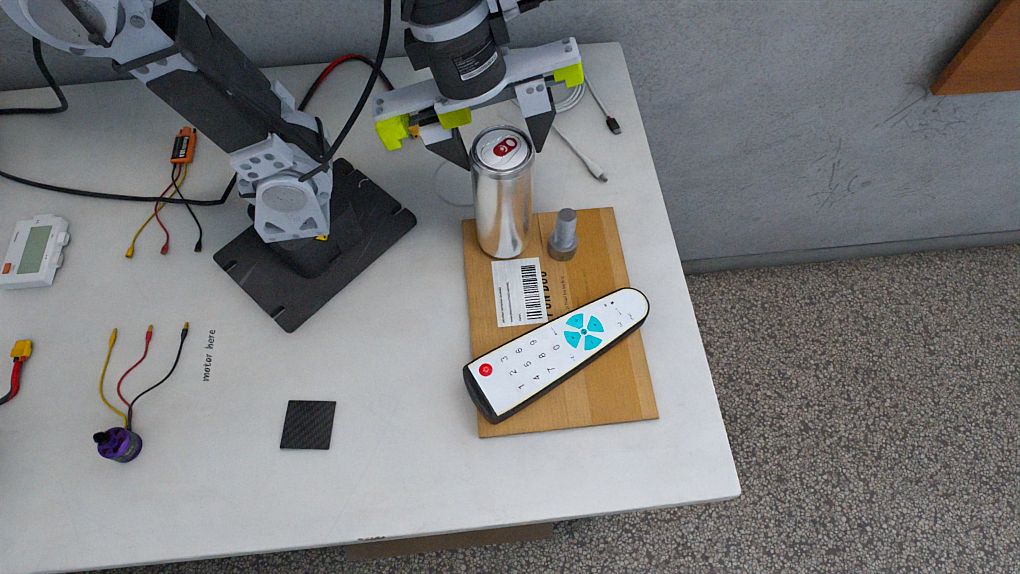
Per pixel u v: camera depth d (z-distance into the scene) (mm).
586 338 552
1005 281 1463
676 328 584
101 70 742
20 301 591
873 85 927
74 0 311
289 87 729
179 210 644
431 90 443
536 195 656
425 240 628
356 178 653
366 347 572
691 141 1006
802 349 1375
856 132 1031
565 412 540
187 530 494
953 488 1231
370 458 524
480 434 530
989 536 1187
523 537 1108
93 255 617
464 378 531
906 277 1466
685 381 559
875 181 1181
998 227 1429
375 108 448
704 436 535
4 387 550
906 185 1208
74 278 604
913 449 1269
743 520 1201
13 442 526
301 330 580
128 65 364
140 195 653
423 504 506
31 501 503
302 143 451
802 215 1272
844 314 1418
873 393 1327
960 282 1461
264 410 543
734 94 913
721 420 542
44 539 489
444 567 1158
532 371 535
